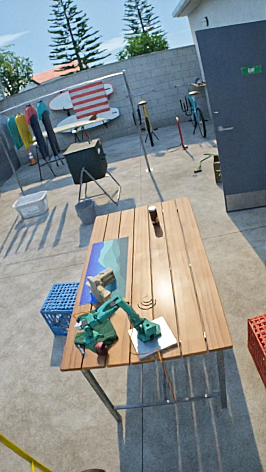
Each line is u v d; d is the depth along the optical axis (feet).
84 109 16.225
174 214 7.037
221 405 5.258
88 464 4.801
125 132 26.591
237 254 9.093
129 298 5.006
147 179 16.174
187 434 4.940
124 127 26.352
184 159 17.502
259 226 10.013
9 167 25.634
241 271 8.409
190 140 20.626
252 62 8.263
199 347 3.828
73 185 18.475
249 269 8.384
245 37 7.870
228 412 5.102
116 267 5.835
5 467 4.980
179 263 5.463
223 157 10.128
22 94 24.653
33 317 8.931
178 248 5.862
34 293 9.986
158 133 24.545
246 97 8.909
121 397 5.995
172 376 6.163
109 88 24.008
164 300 4.762
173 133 23.402
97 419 5.635
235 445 4.511
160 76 23.928
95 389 4.797
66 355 4.247
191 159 17.226
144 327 4.010
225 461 4.323
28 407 6.169
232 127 9.338
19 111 25.469
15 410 6.141
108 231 7.135
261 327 5.459
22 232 14.515
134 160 19.650
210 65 8.525
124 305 3.795
